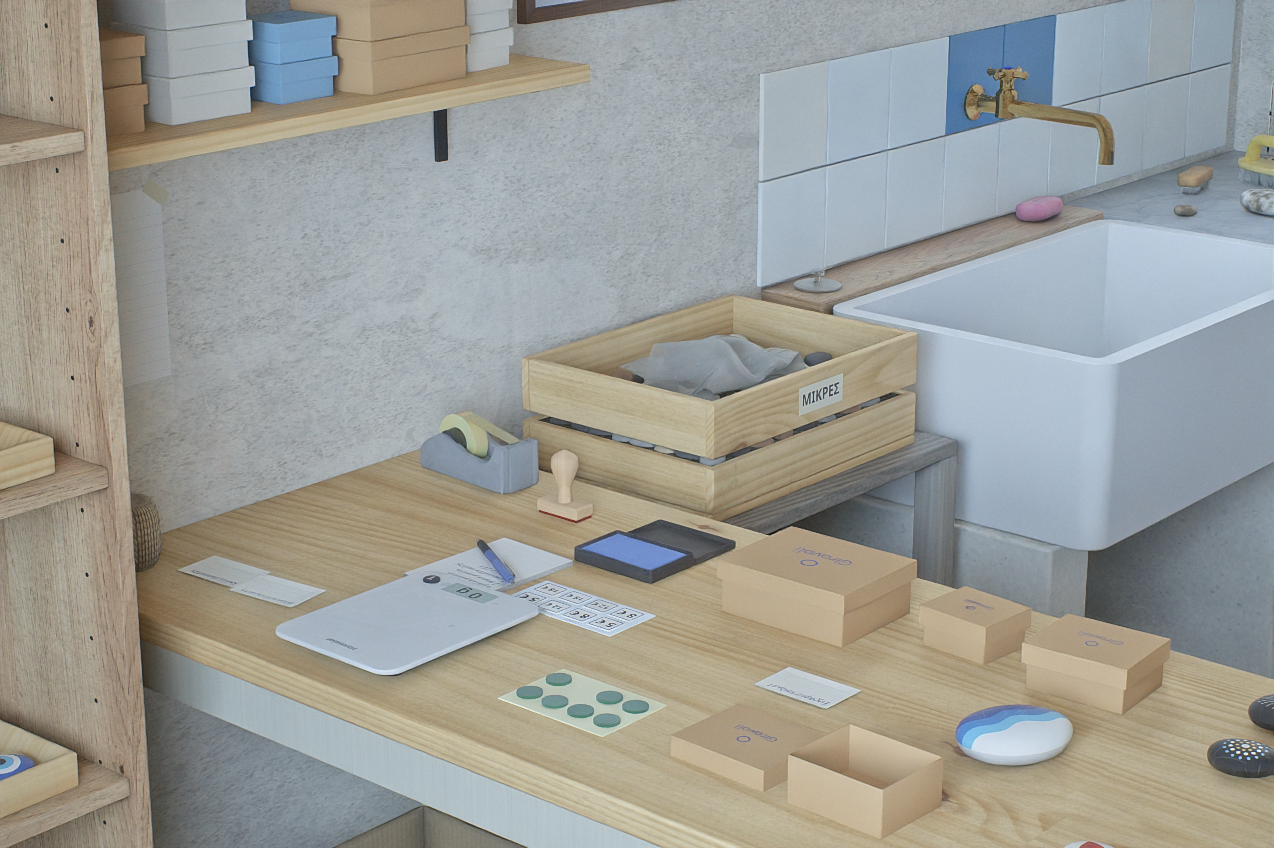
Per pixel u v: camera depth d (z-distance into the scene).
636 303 3.235
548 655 2.349
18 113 2.174
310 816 2.953
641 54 3.143
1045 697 2.254
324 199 2.772
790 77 3.379
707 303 3.279
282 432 2.793
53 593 2.315
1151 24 4.118
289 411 2.795
